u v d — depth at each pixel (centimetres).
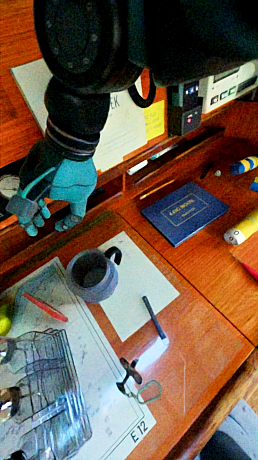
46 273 49.0
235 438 72.3
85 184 23.2
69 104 15.3
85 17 11.6
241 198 56.1
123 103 33.4
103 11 11.2
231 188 59.0
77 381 34.2
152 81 34.6
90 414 31.7
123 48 12.5
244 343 34.9
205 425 27.7
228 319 37.7
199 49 10.4
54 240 55.3
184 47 10.7
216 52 9.7
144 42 12.1
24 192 15.9
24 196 16.1
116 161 39.7
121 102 33.1
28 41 24.4
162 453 28.2
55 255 52.1
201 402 30.9
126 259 48.5
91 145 19.9
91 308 42.2
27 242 56.2
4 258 53.7
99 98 18.0
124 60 13.4
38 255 52.7
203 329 37.1
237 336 35.7
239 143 72.8
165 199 57.5
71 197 23.0
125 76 15.4
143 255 48.6
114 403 32.2
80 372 35.4
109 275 36.9
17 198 16.1
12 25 22.9
